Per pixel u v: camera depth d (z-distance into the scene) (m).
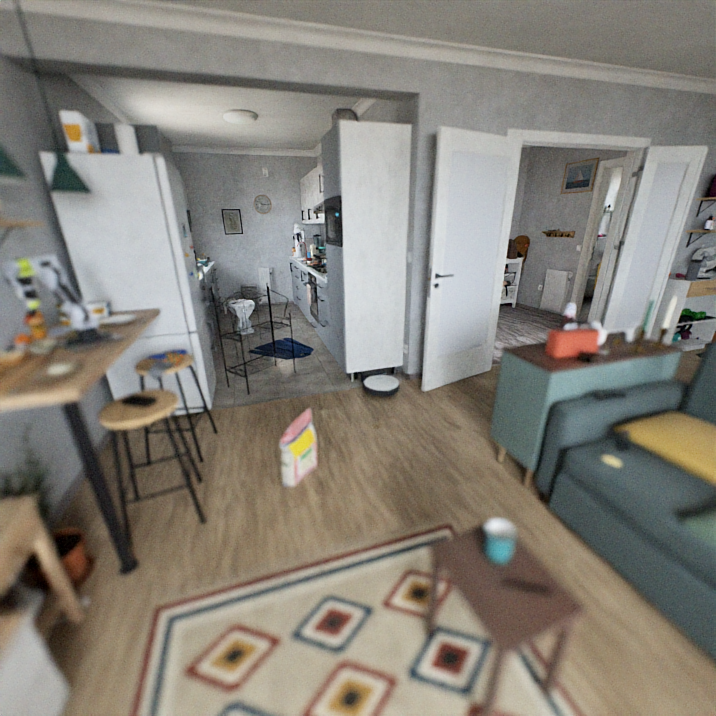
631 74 2.888
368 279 2.998
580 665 1.171
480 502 1.859
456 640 1.244
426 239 2.898
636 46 2.479
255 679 1.148
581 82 2.824
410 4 1.951
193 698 1.104
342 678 1.146
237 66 2.143
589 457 1.536
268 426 2.600
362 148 2.624
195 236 5.730
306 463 2.046
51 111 2.272
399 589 1.421
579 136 2.969
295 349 4.176
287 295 6.510
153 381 2.568
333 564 1.530
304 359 3.878
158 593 1.428
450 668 1.166
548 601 0.954
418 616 1.322
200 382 2.676
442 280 2.792
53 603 1.226
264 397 3.039
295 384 3.275
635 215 3.342
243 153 5.518
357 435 2.468
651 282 3.613
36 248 1.921
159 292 2.376
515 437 1.936
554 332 1.749
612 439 1.667
